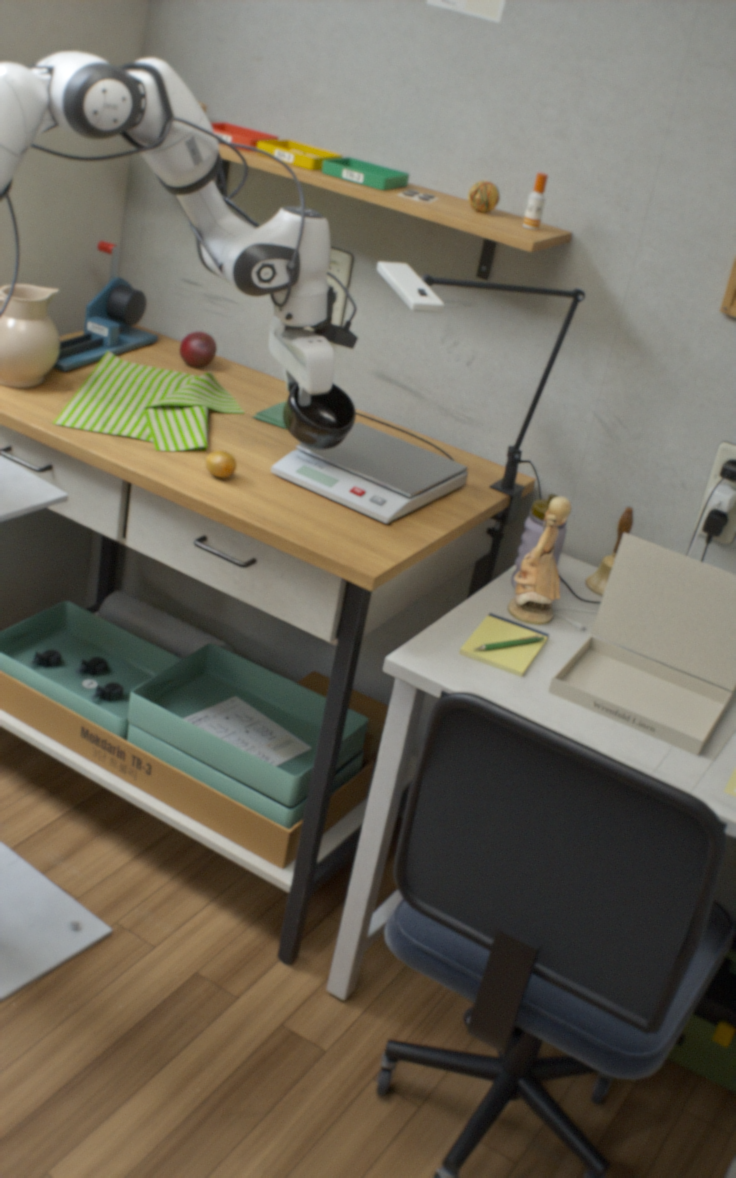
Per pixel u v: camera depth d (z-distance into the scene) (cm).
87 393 244.3
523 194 231.7
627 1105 228.4
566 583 237.5
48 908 244.9
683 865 159.4
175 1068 218.9
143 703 248.3
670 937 164.7
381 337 256.3
